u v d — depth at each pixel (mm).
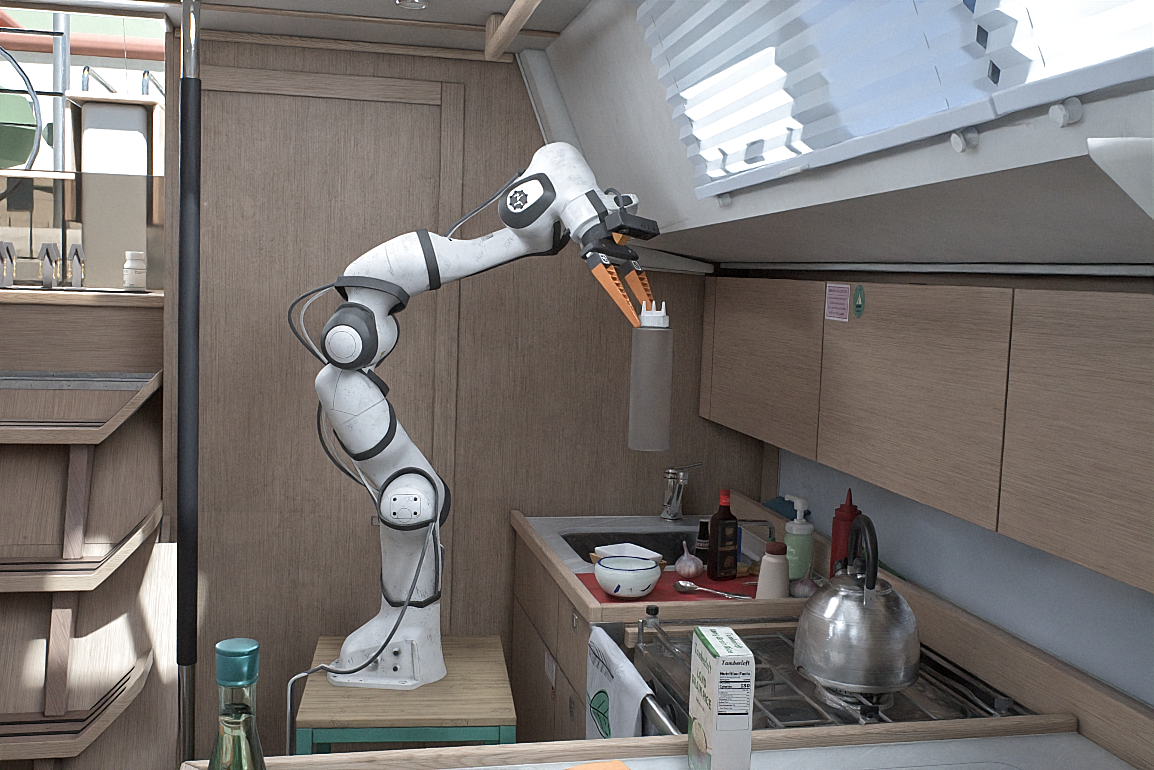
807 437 2282
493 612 2845
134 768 2372
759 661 1910
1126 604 1654
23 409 2685
